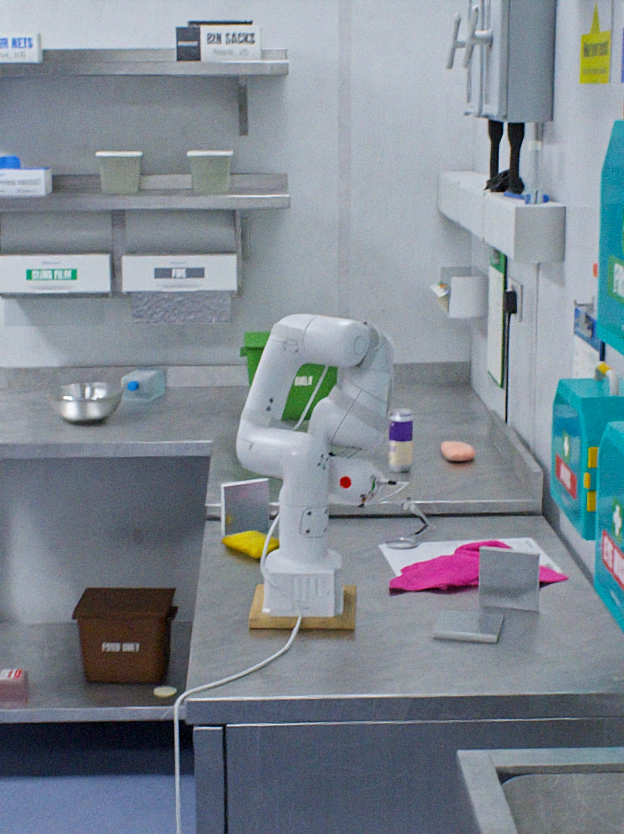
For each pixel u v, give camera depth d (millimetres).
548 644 2328
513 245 2970
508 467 3302
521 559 2462
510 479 3201
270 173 4166
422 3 4098
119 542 4391
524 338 3421
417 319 4282
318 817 2172
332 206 4206
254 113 4144
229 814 2166
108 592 4047
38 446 3610
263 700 2131
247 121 4049
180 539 4395
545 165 3149
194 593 4432
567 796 1821
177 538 4394
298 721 2140
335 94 4141
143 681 3943
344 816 2174
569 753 1844
